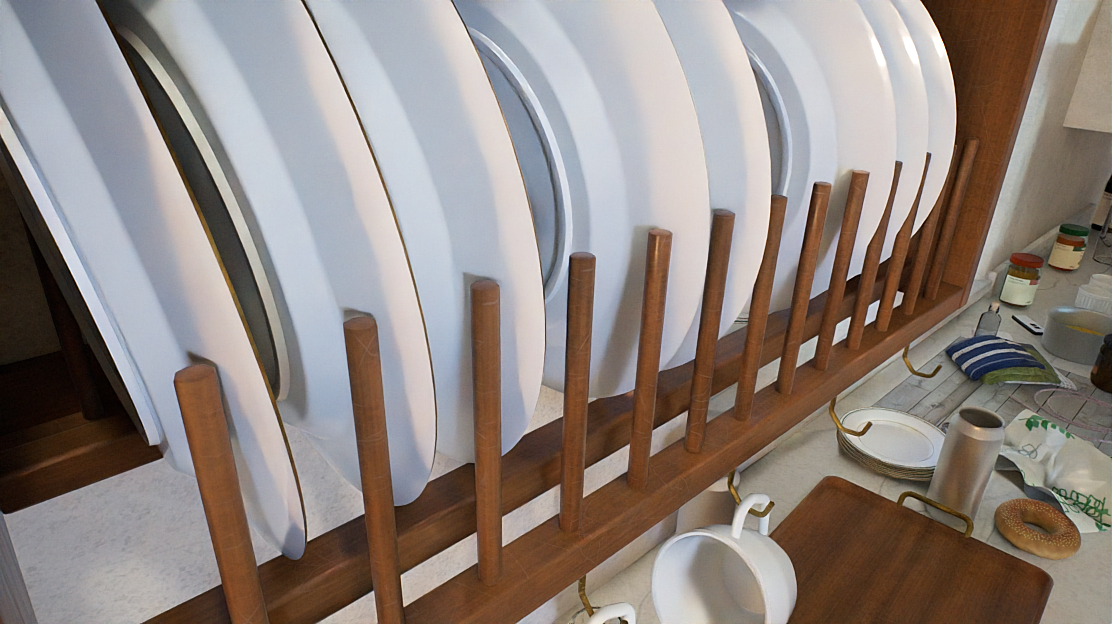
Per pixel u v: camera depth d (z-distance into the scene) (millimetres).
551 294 341
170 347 186
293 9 173
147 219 163
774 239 345
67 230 181
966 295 598
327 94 176
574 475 293
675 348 322
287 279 212
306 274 210
